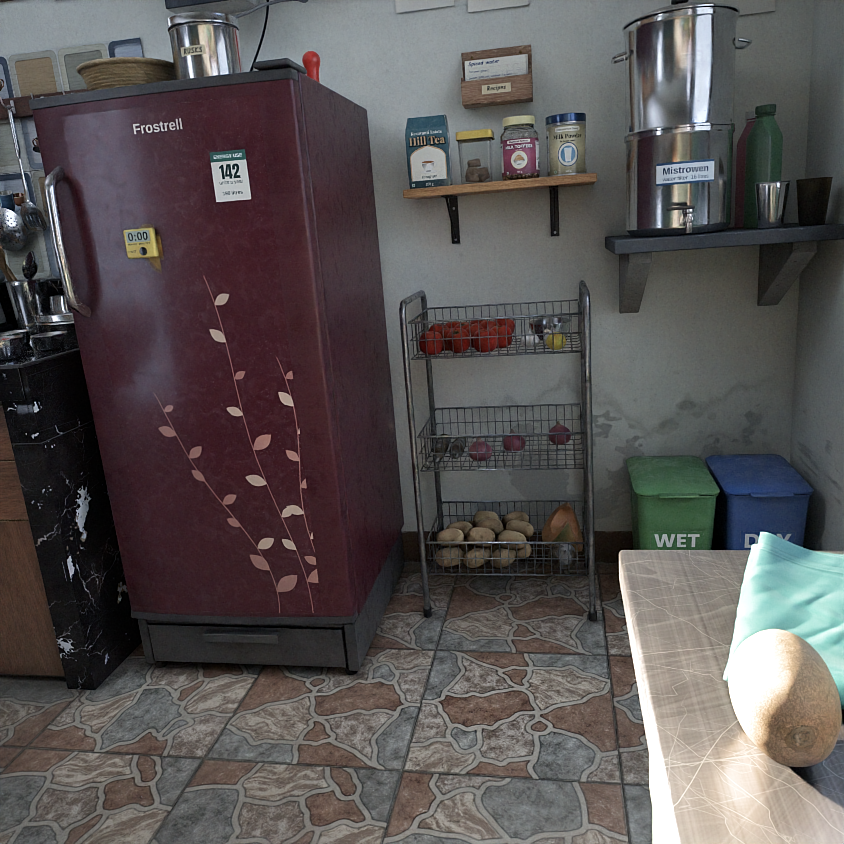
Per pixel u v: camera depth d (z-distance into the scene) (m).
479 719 1.492
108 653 1.745
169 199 1.412
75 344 1.755
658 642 0.382
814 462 1.758
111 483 1.619
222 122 1.359
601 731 1.430
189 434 1.540
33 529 1.602
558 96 1.811
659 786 0.297
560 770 1.337
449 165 1.750
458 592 2.013
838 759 0.294
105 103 1.386
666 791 0.285
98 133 1.404
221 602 1.638
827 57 1.599
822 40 1.626
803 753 0.276
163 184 1.406
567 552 1.815
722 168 1.533
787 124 1.742
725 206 1.562
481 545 1.881
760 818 0.268
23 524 1.629
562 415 2.022
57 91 2.015
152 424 1.551
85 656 1.671
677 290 1.884
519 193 1.887
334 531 1.556
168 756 1.457
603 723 1.452
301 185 1.376
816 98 1.673
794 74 1.713
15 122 2.059
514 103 1.828
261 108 1.345
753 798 0.278
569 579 2.036
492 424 2.063
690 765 0.297
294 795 1.327
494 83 1.770
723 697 0.336
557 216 1.880
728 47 1.480
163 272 1.454
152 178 1.407
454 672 1.654
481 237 1.932
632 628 0.402
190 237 1.425
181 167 1.391
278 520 1.562
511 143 1.708
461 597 1.985
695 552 0.478
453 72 1.837
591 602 1.807
